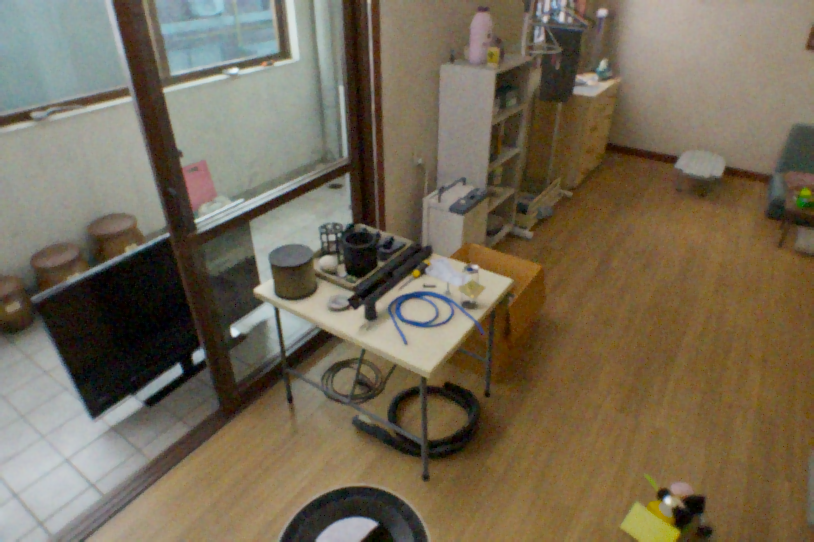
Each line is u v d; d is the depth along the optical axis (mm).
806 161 4025
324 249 2166
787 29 3864
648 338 2652
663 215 3868
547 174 3925
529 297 2314
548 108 3968
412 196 2887
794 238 3571
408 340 1694
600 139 4391
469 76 2632
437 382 2389
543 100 3700
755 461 2005
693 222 3772
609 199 4107
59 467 1978
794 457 2017
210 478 1949
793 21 3820
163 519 1803
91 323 1982
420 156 2812
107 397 2126
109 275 1981
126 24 1373
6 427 2140
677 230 3664
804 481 1922
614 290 3023
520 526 1789
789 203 3362
